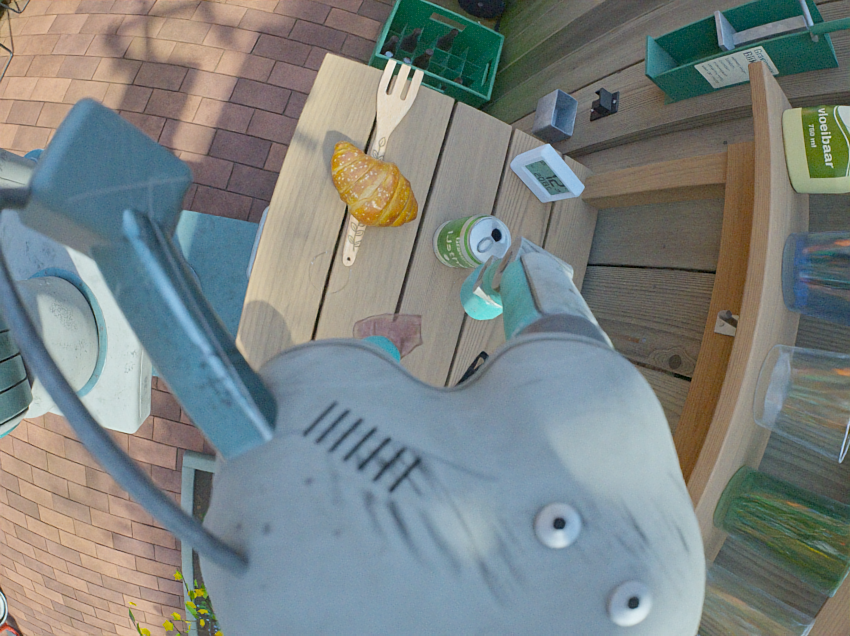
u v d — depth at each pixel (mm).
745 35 295
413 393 61
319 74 453
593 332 74
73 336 312
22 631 883
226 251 944
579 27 808
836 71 200
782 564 233
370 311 528
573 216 616
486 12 1297
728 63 331
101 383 376
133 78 966
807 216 243
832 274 262
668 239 515
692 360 441
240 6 1052
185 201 1131
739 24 308
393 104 487
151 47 963
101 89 925
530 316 86
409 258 538
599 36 725
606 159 673
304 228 483
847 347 235
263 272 473
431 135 518
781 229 215
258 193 1214
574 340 63
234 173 1175
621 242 610
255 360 485
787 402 298
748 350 216
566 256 622
